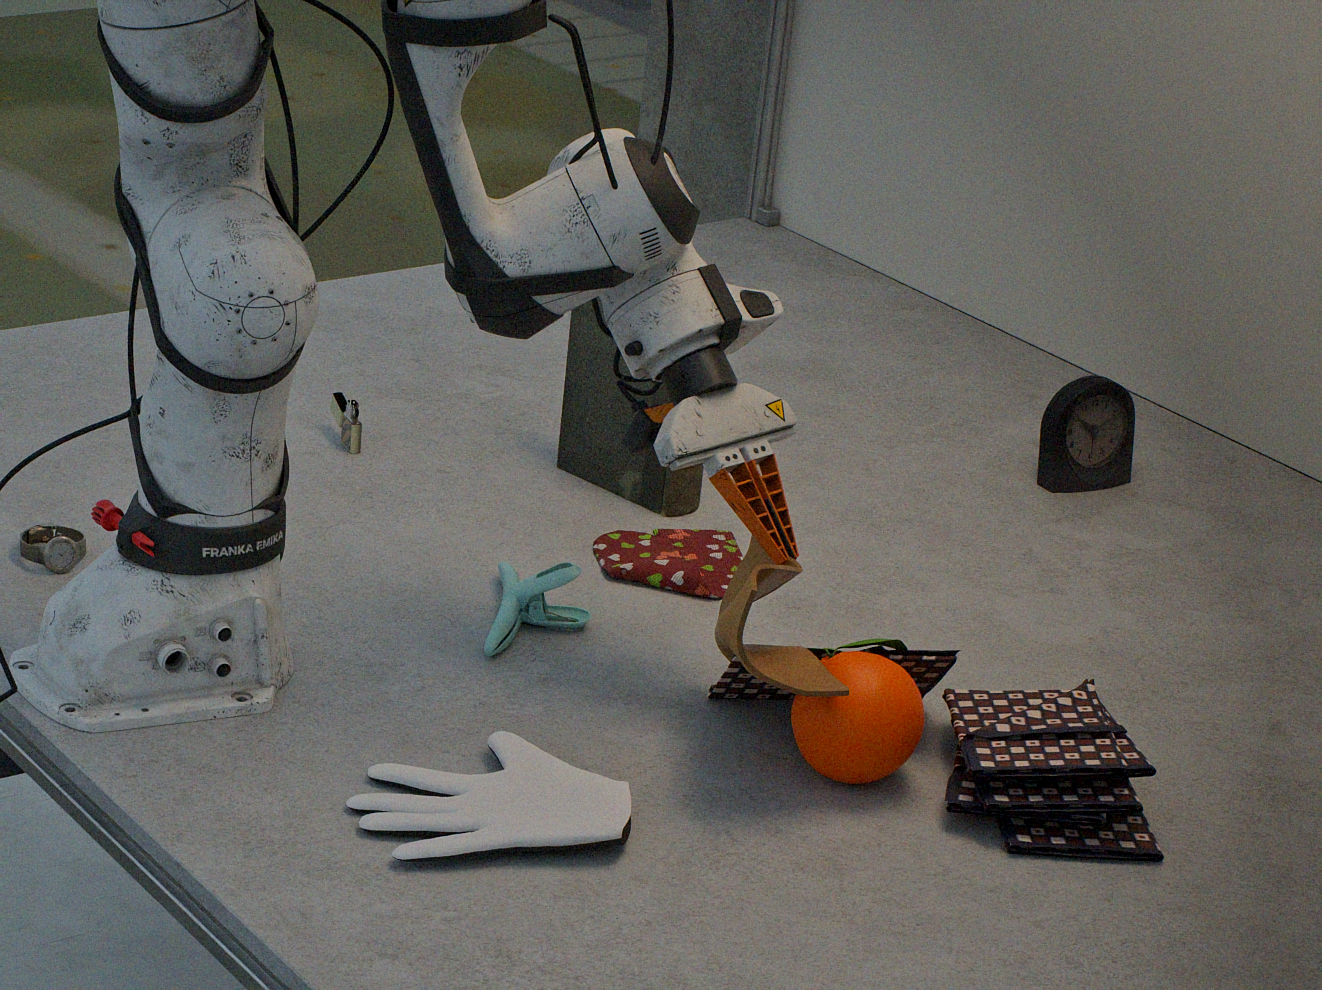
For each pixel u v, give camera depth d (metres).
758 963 2.066
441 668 2.439
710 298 2.313
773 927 2.108
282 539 2.358
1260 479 2.871
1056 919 2.135
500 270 2.244
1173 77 2.928
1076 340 3.110
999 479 2.841
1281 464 2.907
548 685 2.421
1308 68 2.787
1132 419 2.827
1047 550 2.701
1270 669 2.508
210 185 2.244
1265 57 2.827
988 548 2.699
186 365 2.222
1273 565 2.695
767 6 3.673
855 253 3.377
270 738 2.320
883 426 2.946
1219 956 2.101
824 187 3.400
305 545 2.638
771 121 3.435
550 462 2.828
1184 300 2.973
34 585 2.541
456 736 2.337
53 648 2.351
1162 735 2.393
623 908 2.122
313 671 2.424
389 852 2.175
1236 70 2.860
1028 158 3.117
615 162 2.232
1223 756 2.366
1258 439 2.927
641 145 2.242
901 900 2.149
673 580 2.578
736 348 2.398
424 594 2.561
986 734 2.277
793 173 3.441
